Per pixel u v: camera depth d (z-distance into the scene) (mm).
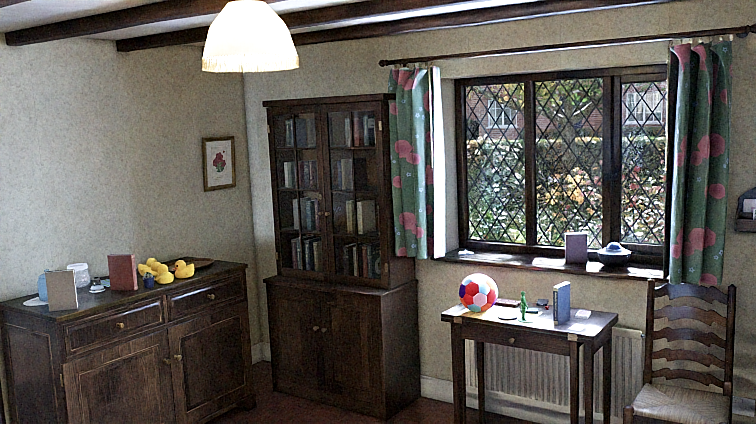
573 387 3250
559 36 3575
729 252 3262
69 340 3264
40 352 3336
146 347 3630
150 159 4279
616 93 3725
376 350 4015
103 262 4042
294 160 4587
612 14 3410
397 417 4093
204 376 3964
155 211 4327
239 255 4940
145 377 3629
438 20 3554
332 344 4203
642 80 3640
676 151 3110
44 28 3308
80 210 3906
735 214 3225
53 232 3780
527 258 3980
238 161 4891
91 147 3945
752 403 3290
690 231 3177
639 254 3747
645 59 3353
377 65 4236
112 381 3466
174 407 3803
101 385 3416
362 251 4189
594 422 3748
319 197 4204
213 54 2076
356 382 4130
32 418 3474
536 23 3634
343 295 4099
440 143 3970
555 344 3271
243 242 4967
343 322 4122
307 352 4325
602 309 3650
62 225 3821
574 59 3548
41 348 3325
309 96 4575
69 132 3830
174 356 3780
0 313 3516
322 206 4221
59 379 3277
